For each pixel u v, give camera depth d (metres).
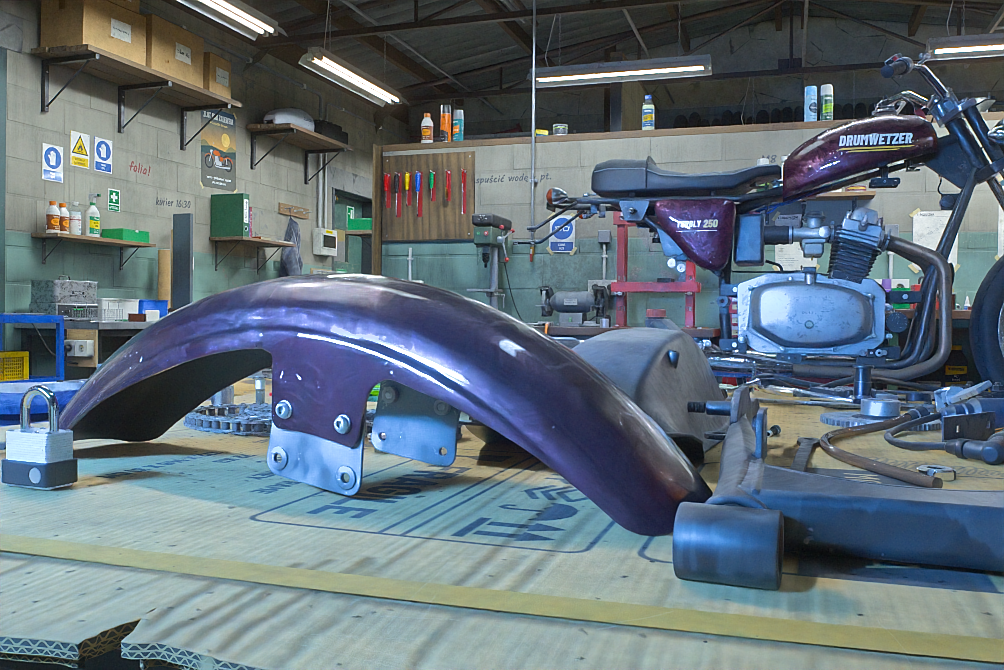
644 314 4.794
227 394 1.031
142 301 5.281
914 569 0.398
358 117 8.481
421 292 0.554
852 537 0.402
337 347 0.534
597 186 2.747
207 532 0.455
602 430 0.481
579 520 0.493
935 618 0.332
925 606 0.346
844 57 8.273
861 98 8.214
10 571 0.389
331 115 8.025
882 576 0.387
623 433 0.486
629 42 8.598
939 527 0.388
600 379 0.525
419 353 0.512
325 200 7.909
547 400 0.486
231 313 0.580
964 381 4.014
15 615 0.330
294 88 7.414
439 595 0.357
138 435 0.767
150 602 0.346
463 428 0.894
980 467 0.679
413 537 0.451
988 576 0.387
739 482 0.436
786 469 0.473
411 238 5.211
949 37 5.238
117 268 5.480
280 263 7.223
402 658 0.304
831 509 0.405
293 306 0.558
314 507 0.519
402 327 0.522
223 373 0.736
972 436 0.800
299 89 7.490
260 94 6.936
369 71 8.407
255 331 0.565
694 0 5.753
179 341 0.597
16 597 0.352
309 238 7.695
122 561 0.398
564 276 4.935
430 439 0.648
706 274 4.685
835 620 0.330
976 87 7.913
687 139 4.705
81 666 0.310
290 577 0.379
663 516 0.462
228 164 6.553
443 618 0.337
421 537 0.451
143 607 0.340
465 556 0.416
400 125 9.446
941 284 2.395
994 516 0.380
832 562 0.410
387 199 5.257
